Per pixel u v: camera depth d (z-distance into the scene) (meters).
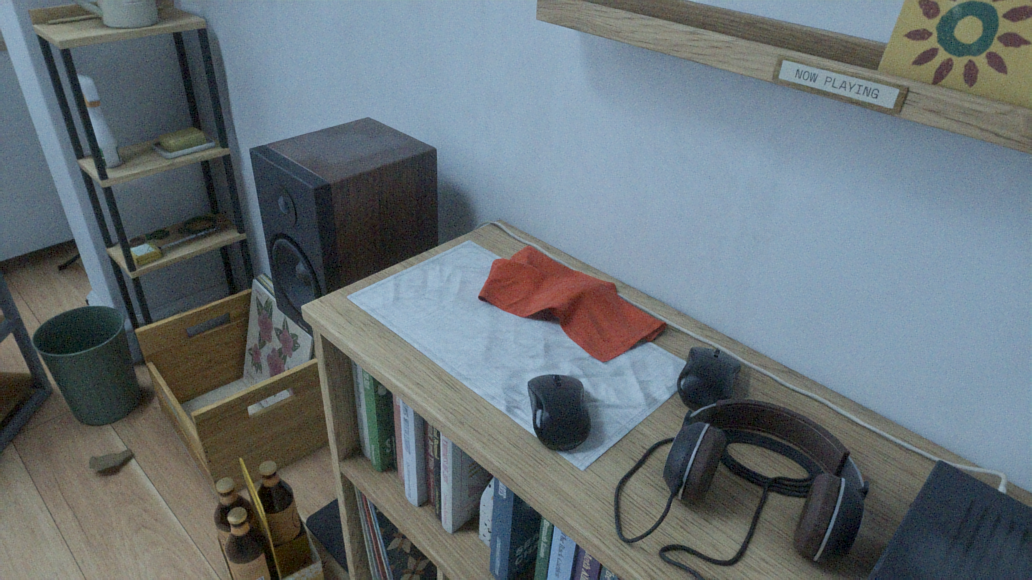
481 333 0.814
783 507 0.621
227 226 1.812
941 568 0.505
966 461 0.678
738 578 0.558
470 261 0.949
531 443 0.673
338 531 1.462
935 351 0.671
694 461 0.583
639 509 0.612
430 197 1.054
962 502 0.558
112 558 1.402
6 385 1.718
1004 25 0.499
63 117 1.507
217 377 1.808
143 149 1.622
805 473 0.656
